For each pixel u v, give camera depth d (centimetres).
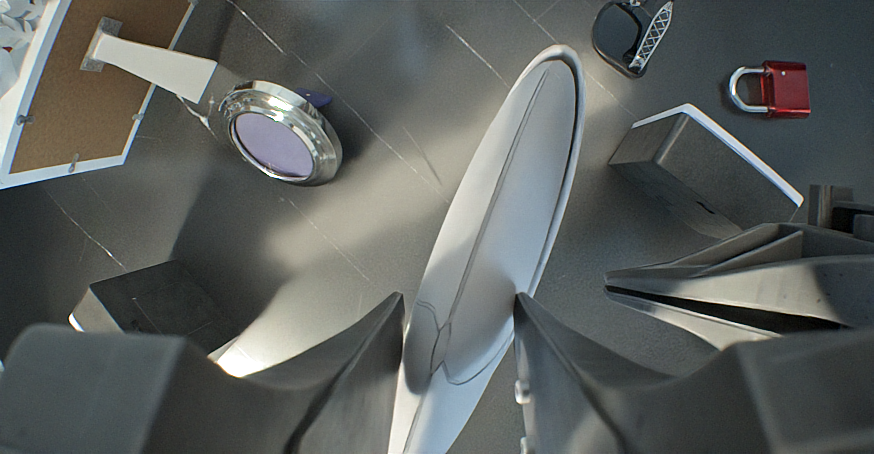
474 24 38.5
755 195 26.1
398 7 39.0
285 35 40.4
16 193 46.2
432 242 41.2
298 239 42.5
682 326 15.9
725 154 26.0
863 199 36.1
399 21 39.2
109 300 33.1
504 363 41.8
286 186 42.0
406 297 42.0
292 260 42.8
